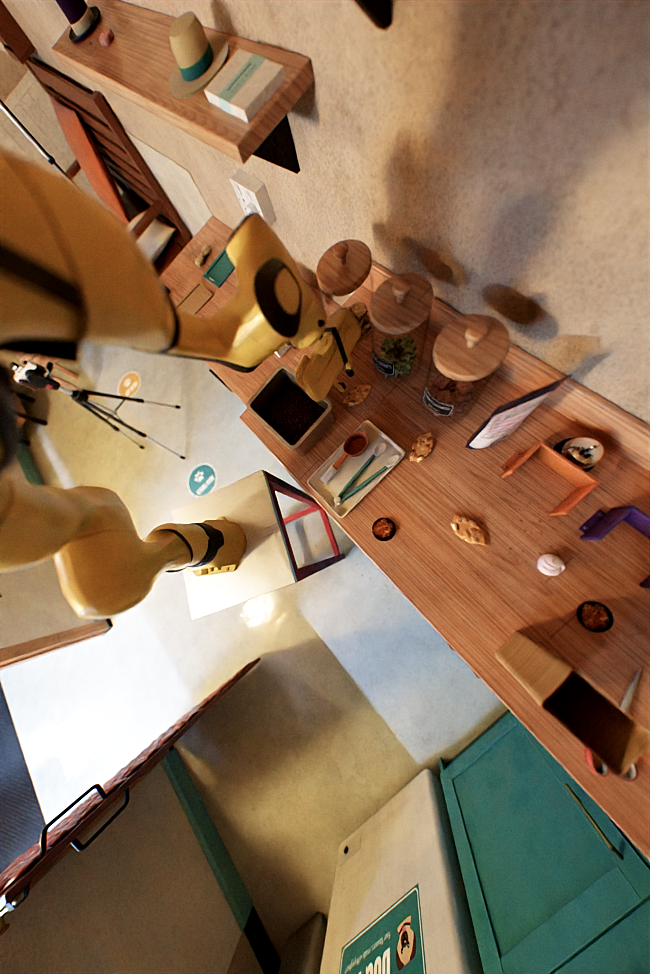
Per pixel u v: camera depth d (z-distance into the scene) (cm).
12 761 184.1
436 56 30.0
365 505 58.5
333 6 33.4
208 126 43.3
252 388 89.1
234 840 138.3
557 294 38.3
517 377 52.7
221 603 70.4
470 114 31.4
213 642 159.7
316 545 152.8
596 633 44.7
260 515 71.7
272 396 65.9
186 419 194.2
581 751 42.8
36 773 177.6
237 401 184.7
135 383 214.5
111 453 208.7
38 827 170.0
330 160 49.8
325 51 37.6
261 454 172.5
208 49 44.3
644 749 30.4
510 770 91.7
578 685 42.1
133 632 175.8
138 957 98.4
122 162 135.2
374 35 32.5
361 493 58.8
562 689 43.8
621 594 44.7
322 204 59.5
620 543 45.8
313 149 50.8
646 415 41.3
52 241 15.8
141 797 130.0
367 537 57.3
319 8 34.6
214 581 72.0
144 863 115.7
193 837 133.4
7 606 145.7
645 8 20.1
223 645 157.7
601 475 48.1
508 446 52.9
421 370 60.2
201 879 124.8
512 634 47.4
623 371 39.2
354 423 62.4
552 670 35.5
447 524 53.5
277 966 122.2
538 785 81.8
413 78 32.8
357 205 52.7
